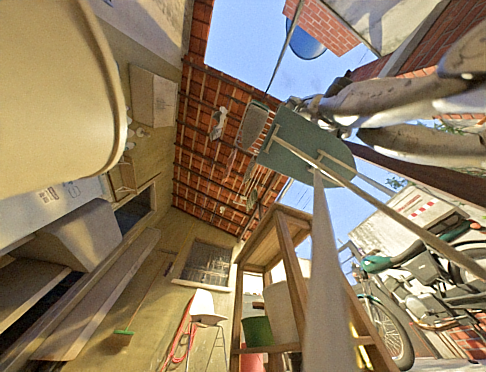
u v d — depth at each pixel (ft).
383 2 2.907
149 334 5.079
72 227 2.154
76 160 0.522
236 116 6.828
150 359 4.582
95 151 0.571
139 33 3.517
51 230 1.942
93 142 0.535
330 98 1.129
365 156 2.418
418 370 3.325
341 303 0.175
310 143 2.075
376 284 4.718
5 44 0.269
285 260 1.789
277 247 3.583
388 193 12.126
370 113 0.747
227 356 5.486
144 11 3.406
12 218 1.428
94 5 2.419
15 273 2.206
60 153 0.449
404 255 4.098
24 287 2.136
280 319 1.577
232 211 10.249
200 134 7.681
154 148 6.253
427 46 2.446
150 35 3.866
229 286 8.044
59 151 0.442
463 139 0.713
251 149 7.567
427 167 1.516
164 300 6.181
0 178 0.353
